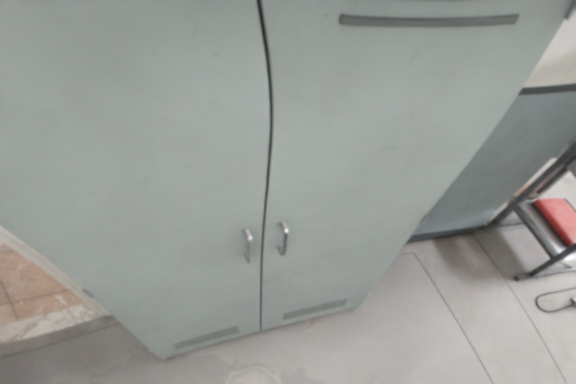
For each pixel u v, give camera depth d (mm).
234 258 1034
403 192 946
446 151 784
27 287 1719
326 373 1982
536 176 2677
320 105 548
